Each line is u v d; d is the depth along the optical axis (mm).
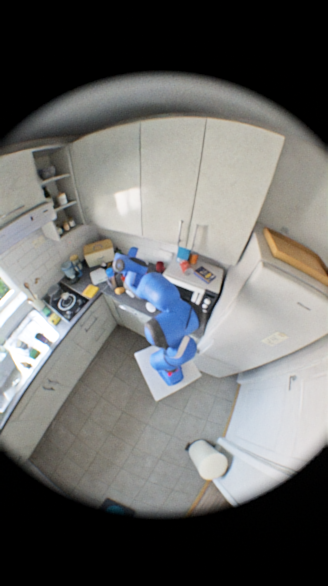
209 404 1351
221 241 701
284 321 485
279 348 620
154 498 572
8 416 442
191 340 453
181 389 1480
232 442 889
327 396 359
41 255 1009
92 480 645
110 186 719
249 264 540
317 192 394
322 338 569
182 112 419
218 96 209
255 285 456
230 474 541
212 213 613
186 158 459
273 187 546
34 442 679
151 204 721
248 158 348
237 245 669
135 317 1410
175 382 870
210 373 1518
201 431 1140
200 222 680
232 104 239
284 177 465
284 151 358
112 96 233
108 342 1824
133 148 492
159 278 469
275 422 630
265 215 696
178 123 339
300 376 665
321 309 341
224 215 591
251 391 1189
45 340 856
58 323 1000
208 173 475
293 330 486
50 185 764
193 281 1011
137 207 772
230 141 328
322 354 512
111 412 1250
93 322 1284
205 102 277
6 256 690
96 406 1270
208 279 988
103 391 1401
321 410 345
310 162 308
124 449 977
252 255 530
